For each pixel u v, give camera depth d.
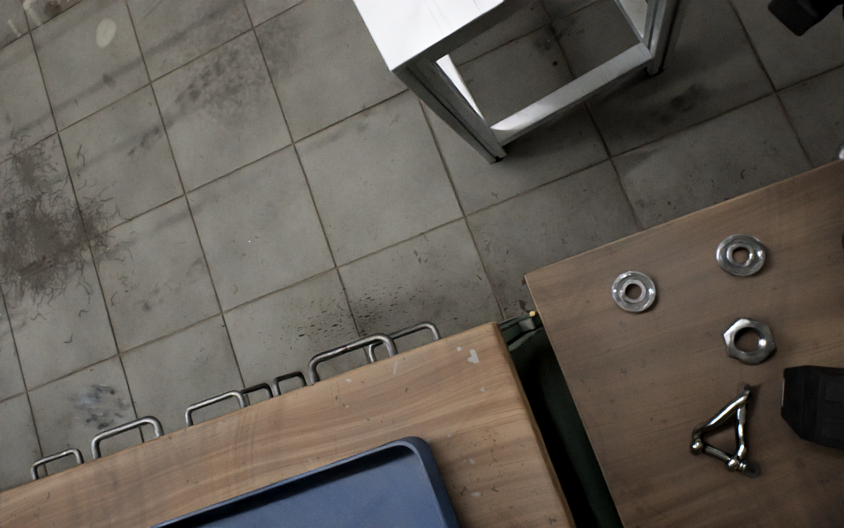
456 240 1.483
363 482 0.563
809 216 0.525
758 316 0.532
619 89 1.392
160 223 1.741
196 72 1.736
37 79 1.910
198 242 1.700
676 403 0.547
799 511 0.514
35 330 1.851
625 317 0.564
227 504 0.598
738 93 1.318
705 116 1.335
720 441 0.534
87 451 1.766
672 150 1.350
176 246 1.720
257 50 1.681
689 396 0.544
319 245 1.590
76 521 0.660
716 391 0.538
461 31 0.776
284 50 1.656
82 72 1.859
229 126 1.693
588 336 0.572
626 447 0.557
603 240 1.382
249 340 1.633
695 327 0.546
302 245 1.604
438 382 0.552
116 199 1.792
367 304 1.540
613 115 1.392
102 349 1.773
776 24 1.304
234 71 1.699
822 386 0.459
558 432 0.714
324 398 0.584
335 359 1.557
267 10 1.679
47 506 0.673
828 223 0.520
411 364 0.560
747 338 0.533
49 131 1.883
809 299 0.521
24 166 1.902
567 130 1.420
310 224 1.601
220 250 1.677
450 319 1.475
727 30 1.332
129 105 1.798
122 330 1.757
